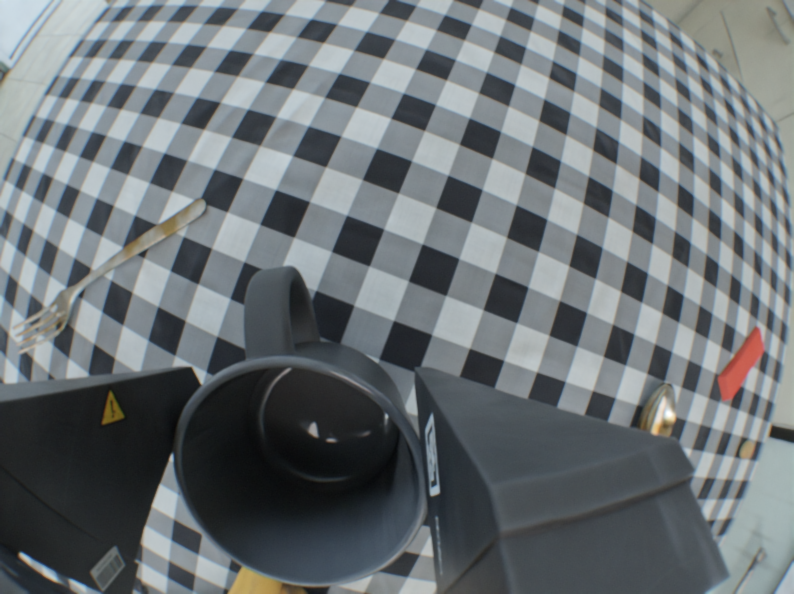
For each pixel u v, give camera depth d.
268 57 0.196
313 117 0.194
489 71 0.210
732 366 0.204
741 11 0.414
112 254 0.174
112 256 0.165
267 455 0.164
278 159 0.190
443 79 0.205
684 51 0.245
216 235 0.182
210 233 0.182
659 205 0.215
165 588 0.152
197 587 0.156
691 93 0.236
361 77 0.200
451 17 0.212
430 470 0.073
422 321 0.190
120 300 0.172
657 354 0.203
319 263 0.187
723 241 0.221
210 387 0.095
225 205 0.184
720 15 0.505
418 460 0.099
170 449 0.090
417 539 0.177
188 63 0.190
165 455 0.086
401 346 0.187
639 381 0.200
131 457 0.070
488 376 0.190
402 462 0.141
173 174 0.183
